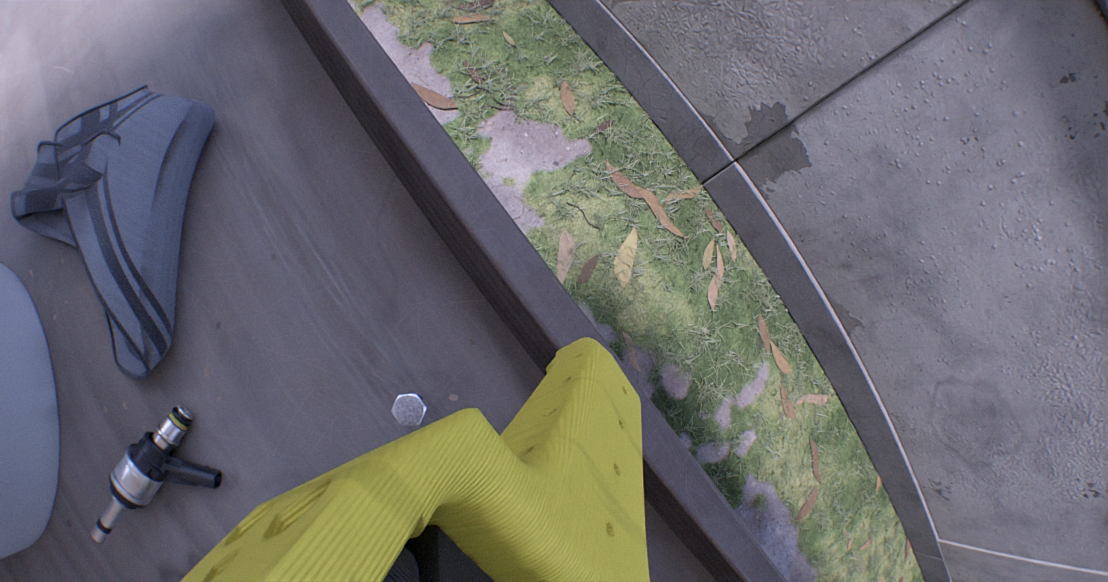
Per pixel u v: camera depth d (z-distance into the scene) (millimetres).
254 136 154
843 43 618
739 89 880
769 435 1124
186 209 141
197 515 124
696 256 1143
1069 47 295
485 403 166
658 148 1167
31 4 108
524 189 1039
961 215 615
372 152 169
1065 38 294
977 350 714
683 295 1112
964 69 467
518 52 1091
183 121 128
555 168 1070
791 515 1109
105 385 119
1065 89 335
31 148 112
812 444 1156
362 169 167
